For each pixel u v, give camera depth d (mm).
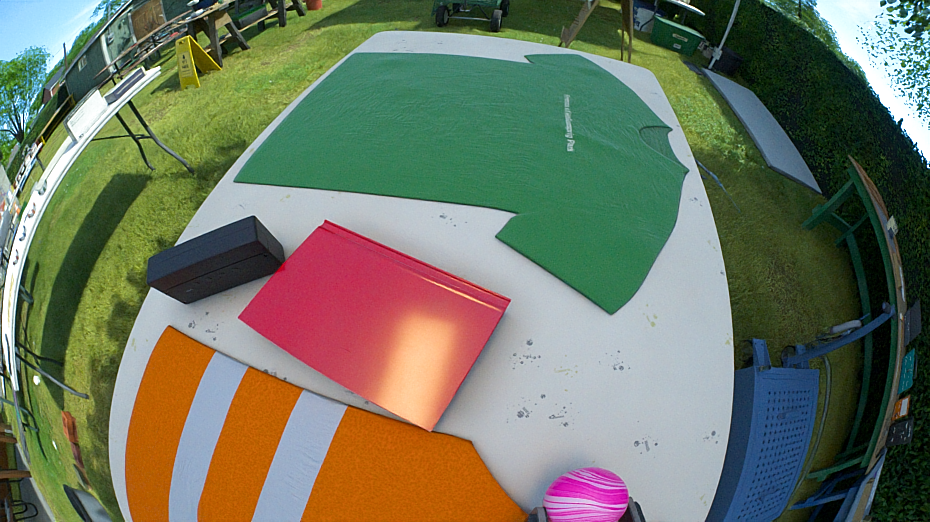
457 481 245
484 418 282
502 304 304
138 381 272
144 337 301
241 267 312
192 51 1805
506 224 388
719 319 332
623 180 432
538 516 177
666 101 580
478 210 401
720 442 256
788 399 738
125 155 1551
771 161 1590
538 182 421
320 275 309
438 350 276
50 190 501
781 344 1018
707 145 1616
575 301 343
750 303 1090
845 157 1128
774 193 1466
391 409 248
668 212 407
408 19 2564
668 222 399
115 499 483
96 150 1675
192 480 216
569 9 3037
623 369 305
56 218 1324
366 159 438
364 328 284
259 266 325
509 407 288
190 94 1925
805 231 1316
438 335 283
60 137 2437
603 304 336
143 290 1087
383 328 285
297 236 378
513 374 304
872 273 893
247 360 300
